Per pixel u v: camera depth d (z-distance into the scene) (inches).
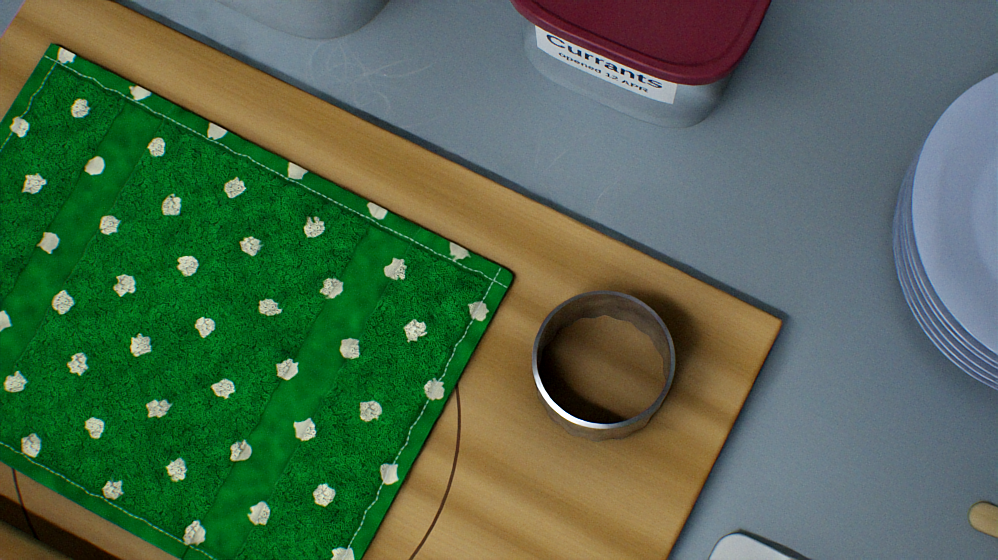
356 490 34.61
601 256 36.19
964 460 35.41
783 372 36.08
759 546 34.49
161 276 36.07
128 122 37.16
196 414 35.15
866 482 35.32
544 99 38.07
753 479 35.39
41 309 35.90
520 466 34.86
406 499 34.70
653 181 37.44
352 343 35.55
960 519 35.03
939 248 34.27
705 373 35.38
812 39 38.40
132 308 35.87
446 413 35.23
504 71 38.30
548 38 35.97
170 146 36.97
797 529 35.05
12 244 36.36
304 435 34.98
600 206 37.28
